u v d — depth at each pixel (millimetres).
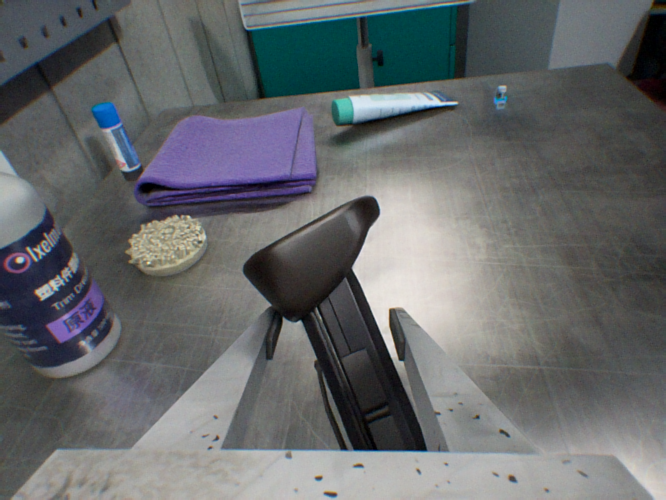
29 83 517
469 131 579
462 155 537
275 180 508
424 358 139
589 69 673
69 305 328
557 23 2028
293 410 312
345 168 548
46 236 306
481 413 109
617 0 2165
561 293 360
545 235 413
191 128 615
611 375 302
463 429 103
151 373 351
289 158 537
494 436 100
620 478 65
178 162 552
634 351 314
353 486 63
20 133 500
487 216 445
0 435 327
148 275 441
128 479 64
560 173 484
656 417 278
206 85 1027
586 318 339
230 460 68
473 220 443
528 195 462
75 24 527
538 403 294
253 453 69
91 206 555
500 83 677
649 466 258
